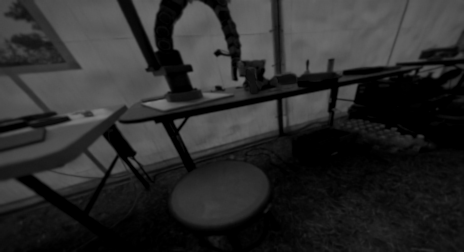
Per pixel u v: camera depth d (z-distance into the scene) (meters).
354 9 1.324
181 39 0.950
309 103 1.624
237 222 0.381
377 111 1.446
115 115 0.685
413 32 1.748
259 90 0.813
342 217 0.749
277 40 1.176
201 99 0.690
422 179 0.908
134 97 0.994
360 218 0.734
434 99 1.147
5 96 0.777
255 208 0.412
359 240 0.647
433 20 1.795
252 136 1.525
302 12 1.160
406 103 1.310
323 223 0.731
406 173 0.970
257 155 1.363
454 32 2.072
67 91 0.859
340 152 1.186
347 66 1.594
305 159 1.171
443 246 0.596
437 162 1.031
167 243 0.724
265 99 0.706
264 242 0.681
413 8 1.584
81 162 1.044
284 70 1.328
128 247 0.630
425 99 1.270
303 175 1.057
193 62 1.032
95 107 0.939
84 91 0.886
